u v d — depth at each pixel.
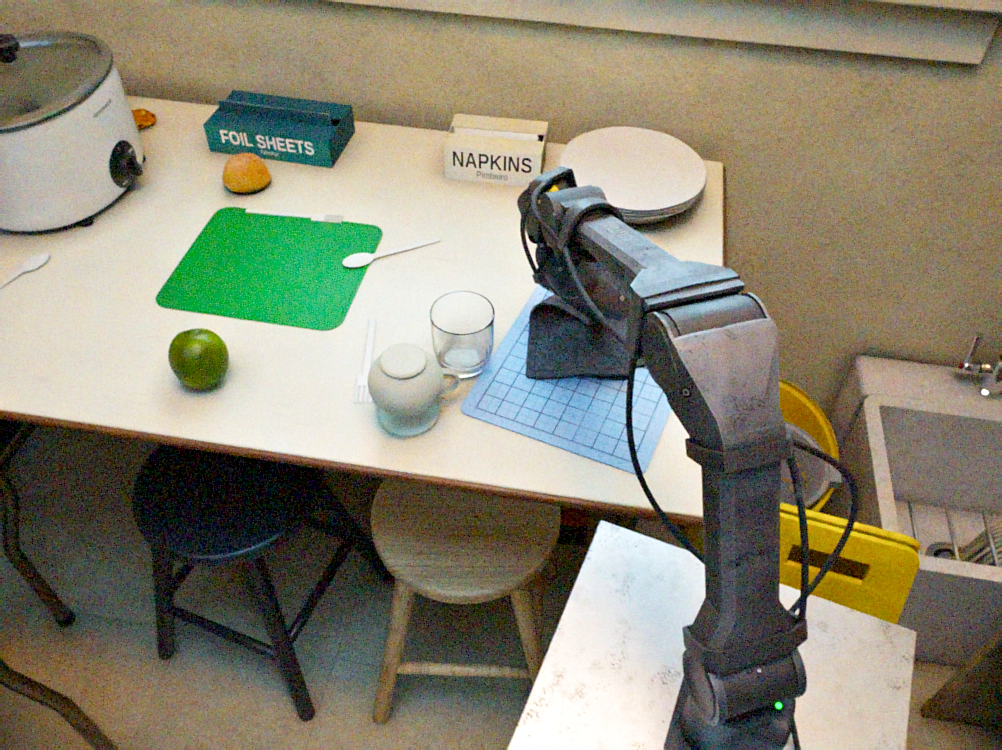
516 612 1.297
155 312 1.138
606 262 0.736
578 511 1.813
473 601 1.195
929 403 1.622
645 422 1.022
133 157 1.267
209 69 1.488
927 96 1.307
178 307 1.144
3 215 1.204
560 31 1.330
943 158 1.377
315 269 1.203
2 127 1.106
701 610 0.673
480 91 1.430
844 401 1.752
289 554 1.732
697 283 0.635
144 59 1.496
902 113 1.333
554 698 0.802
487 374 1.070
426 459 0.980
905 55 1.252
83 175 1.213
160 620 1.482
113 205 1.297
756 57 1.308
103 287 1.170
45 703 1.231
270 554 1.731
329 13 1.374
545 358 1.084
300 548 1.742
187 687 1.541
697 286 0.637
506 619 1.645
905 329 1.649
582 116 1.432
